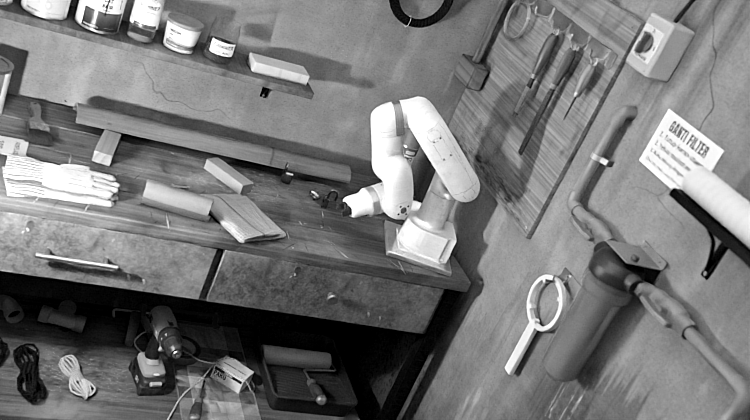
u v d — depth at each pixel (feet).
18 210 6.759
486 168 8.672
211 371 9.182
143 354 8.671
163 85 8.547
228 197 7.843
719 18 6.471
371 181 9.474
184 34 7.867
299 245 7.704
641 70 6.748
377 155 7.788
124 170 7.699
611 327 6.830
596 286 6.565
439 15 8.785
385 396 9.713
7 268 6.982
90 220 6.955
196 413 8.409
